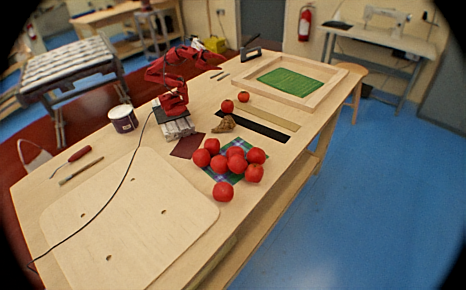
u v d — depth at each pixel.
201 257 0.516
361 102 2.465
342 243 1.327
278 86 1.091
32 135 2.334
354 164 1.794
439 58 2.007
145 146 0.803
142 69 3.443
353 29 2.137
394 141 1.970
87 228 0.567
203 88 1.120
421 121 2.175
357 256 1.260
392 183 1.629
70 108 2.711
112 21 3.172
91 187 0.672
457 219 1.341
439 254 1.190
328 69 1.181
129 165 0.729
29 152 2.110
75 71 1.802
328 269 1.221
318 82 1.106
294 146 0.779
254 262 1.280
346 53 2.688
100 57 1.944
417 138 1.985
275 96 0.989
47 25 5.879
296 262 1.266
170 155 0.775
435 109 2.004
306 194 1.609
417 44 1.850
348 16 2.407
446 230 1.299
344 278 1.176
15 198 0.653
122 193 0.652
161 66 0.752
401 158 1.811
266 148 0.778
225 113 0.942
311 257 1.280
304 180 1.459
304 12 2.579
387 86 2.582
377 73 2.575
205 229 0.559
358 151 1.900
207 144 0.726
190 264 0.505
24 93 1.625
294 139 0.806
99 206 0.619
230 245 1.124
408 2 1.904
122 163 0.745
